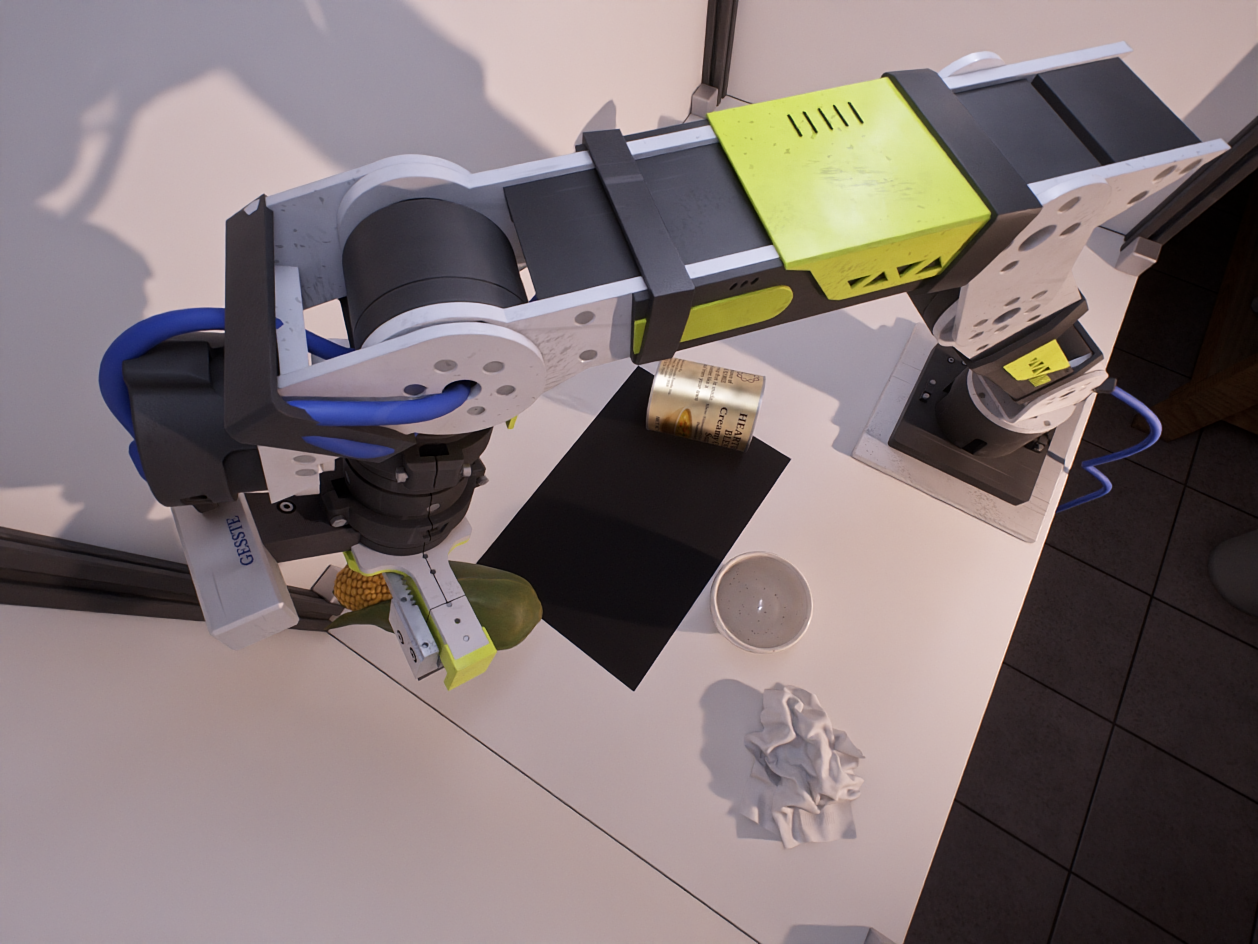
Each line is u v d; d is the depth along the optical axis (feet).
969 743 1.545
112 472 1.014
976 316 0.756
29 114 0.708
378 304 0.465
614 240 0.526
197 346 0.539
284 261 0.576
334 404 0.462
